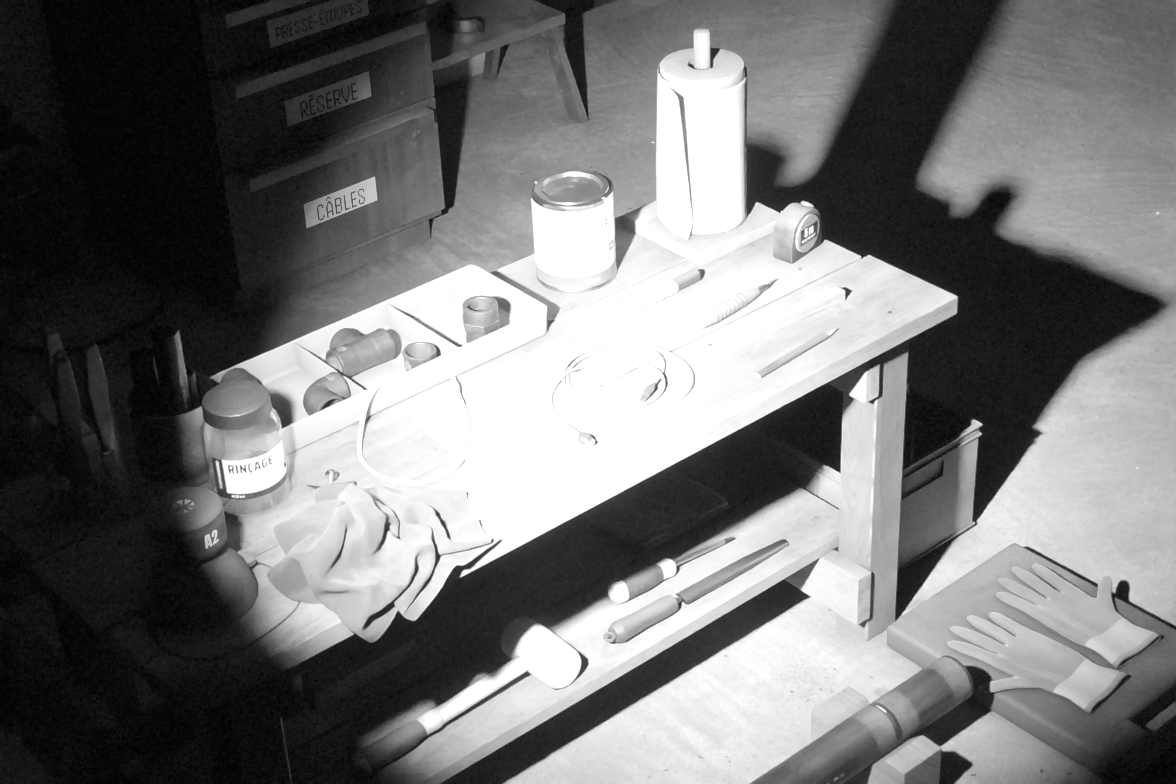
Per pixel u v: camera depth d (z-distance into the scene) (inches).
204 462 91.74
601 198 102.87
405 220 148.93
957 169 159.82
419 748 97.43
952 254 148.27
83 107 150.58
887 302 102.52
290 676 83.16
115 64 143.23
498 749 105.74
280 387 97.92
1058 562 117.03
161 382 89.58
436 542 86.00
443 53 159.84
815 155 162.98
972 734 105.17
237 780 84.17
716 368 97.91
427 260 150.91
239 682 80.39
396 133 143.43
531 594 107.11
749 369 97.71
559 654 99.47
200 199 140.73
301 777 96.08
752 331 99.54
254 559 85.54
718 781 103.04
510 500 89.39
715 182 106.15
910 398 119.73
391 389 95.64
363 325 101.20
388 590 83.24
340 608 82.95
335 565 83.66
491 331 99.84
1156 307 140.69
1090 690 104.77
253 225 140.07
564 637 104.00
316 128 140.35
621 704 108.29
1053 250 148.14
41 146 142.84
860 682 108.96
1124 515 120.57
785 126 167.78
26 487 91.85
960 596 112.29
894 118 168.19
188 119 137.37
